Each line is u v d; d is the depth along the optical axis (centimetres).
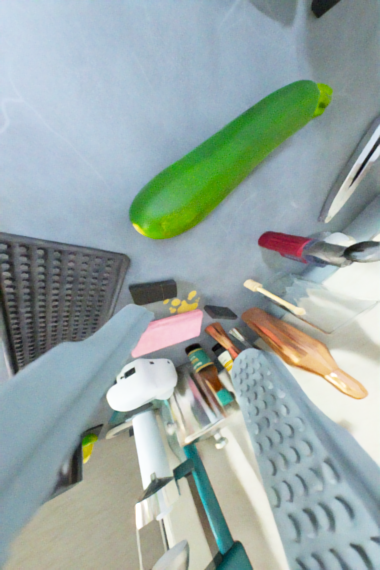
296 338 28.6
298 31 10.5
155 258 17.8
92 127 9.7
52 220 11.9
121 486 59.1
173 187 9.7
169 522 45.0
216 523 34.2
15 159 9.3
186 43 9.0
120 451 67.5
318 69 12.4
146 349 28.4
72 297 16.4
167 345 30.8
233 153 10.3
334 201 22.3
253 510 40.1
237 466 45.1
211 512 35.4
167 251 17.8
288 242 19.2
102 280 16.4
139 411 51.9
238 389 5.8
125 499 56.7
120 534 50.3
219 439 34.8
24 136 8.9
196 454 43.6
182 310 26.8
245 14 9.2
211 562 31.2
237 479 44.7
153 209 10.0
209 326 34.7
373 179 24.4
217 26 9.1
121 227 14.2
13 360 18.4
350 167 19.7
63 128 9.3
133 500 57.0
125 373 30.1
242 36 9.7
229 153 10.2
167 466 48.9
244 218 19.2
